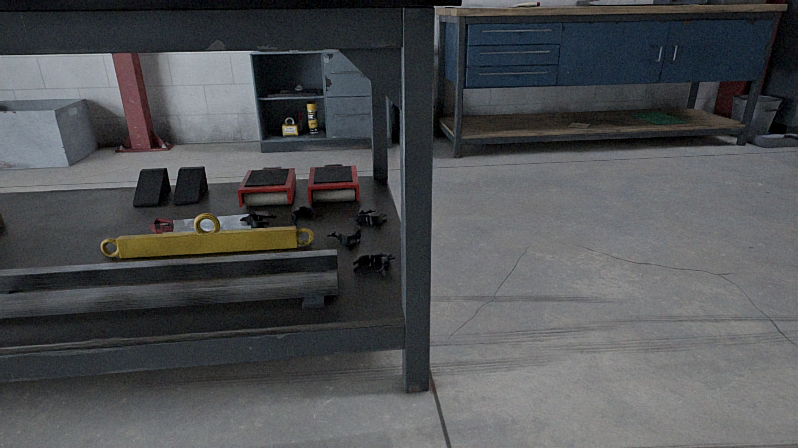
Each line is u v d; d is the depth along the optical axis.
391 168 2.998
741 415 1.180
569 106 3.812
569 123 3.422
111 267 1.293
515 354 1.393
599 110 3.851
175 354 1.136
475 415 1.188
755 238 2.058
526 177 2.814
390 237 1.578
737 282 1.737
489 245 2.025
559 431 1.141
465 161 3.115
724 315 1.556
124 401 1.243
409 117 0.992
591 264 1.868
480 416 1.185
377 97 1.975
